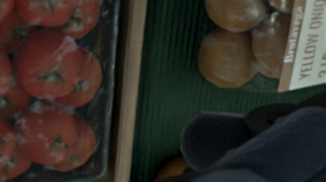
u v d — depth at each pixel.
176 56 0.780
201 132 0.154
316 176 0.099
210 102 0.841
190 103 0.826
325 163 0.100
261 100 0.882
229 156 0.104
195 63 0.799
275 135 0.104
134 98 0.709
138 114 0.796
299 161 0.100
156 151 0.839
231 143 0.151
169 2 0.739
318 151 0.101
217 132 0.153
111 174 0.764
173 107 0.816
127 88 0.698
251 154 0.102
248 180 0.093
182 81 0.803
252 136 0.149
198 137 0.154
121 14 0.675
